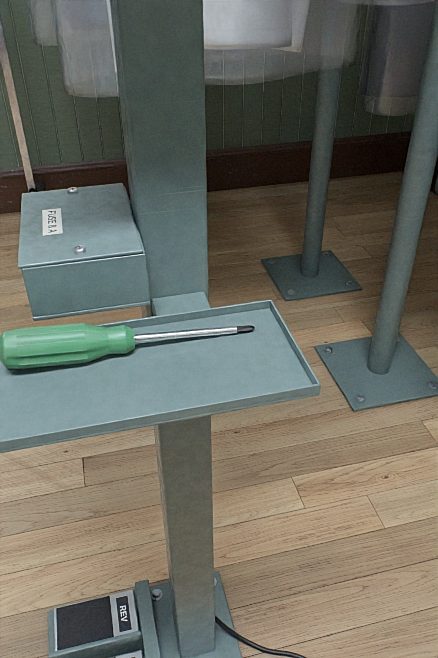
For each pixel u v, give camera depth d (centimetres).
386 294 138.1
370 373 152.0
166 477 68.0
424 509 119.3
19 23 198.1
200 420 63.8
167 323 49.3
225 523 116.9
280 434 136.2
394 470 127.5
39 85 210.7
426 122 113.4
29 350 42.6
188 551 77.8
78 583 106.9
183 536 75.5
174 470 67.6
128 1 39.0
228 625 99.7
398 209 126.6
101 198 53.5
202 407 40.2
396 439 134.7
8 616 102.2
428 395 145.3
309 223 180.0
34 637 99.1
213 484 124.7
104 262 45.3
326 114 159.7
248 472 127.3
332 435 135.9
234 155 242.4
